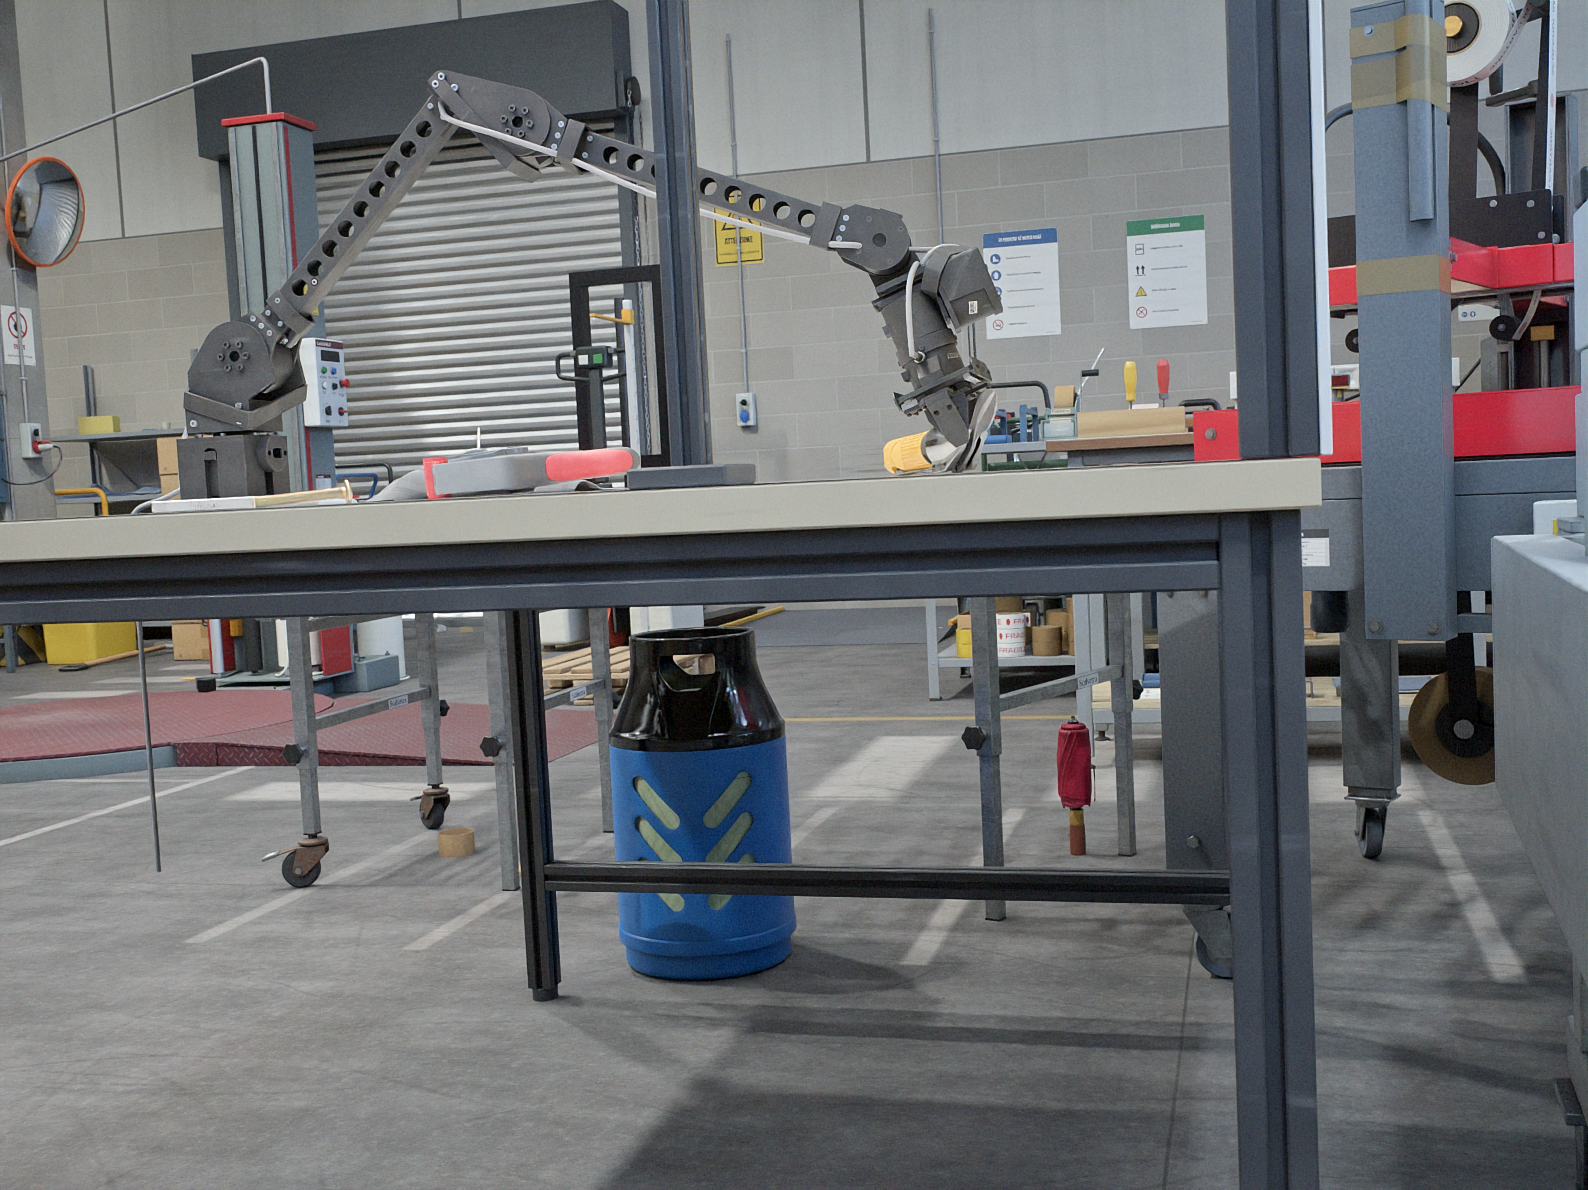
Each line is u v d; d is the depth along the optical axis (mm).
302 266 1780
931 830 3773
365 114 10013
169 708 6177
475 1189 1942
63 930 3254
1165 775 2593
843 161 9573
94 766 5164
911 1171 1932
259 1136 2138
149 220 10807
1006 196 9345
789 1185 1910
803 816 4002
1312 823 3651
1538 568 1302
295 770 5077
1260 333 842
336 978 2832
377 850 3854
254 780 4929
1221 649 2530
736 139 9729
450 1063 2379
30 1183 2024
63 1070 2431
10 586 1083
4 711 6345
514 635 2607
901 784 4353
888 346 9593
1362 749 3260
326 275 1778
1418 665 6235
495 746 3327
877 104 9494
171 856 3902
